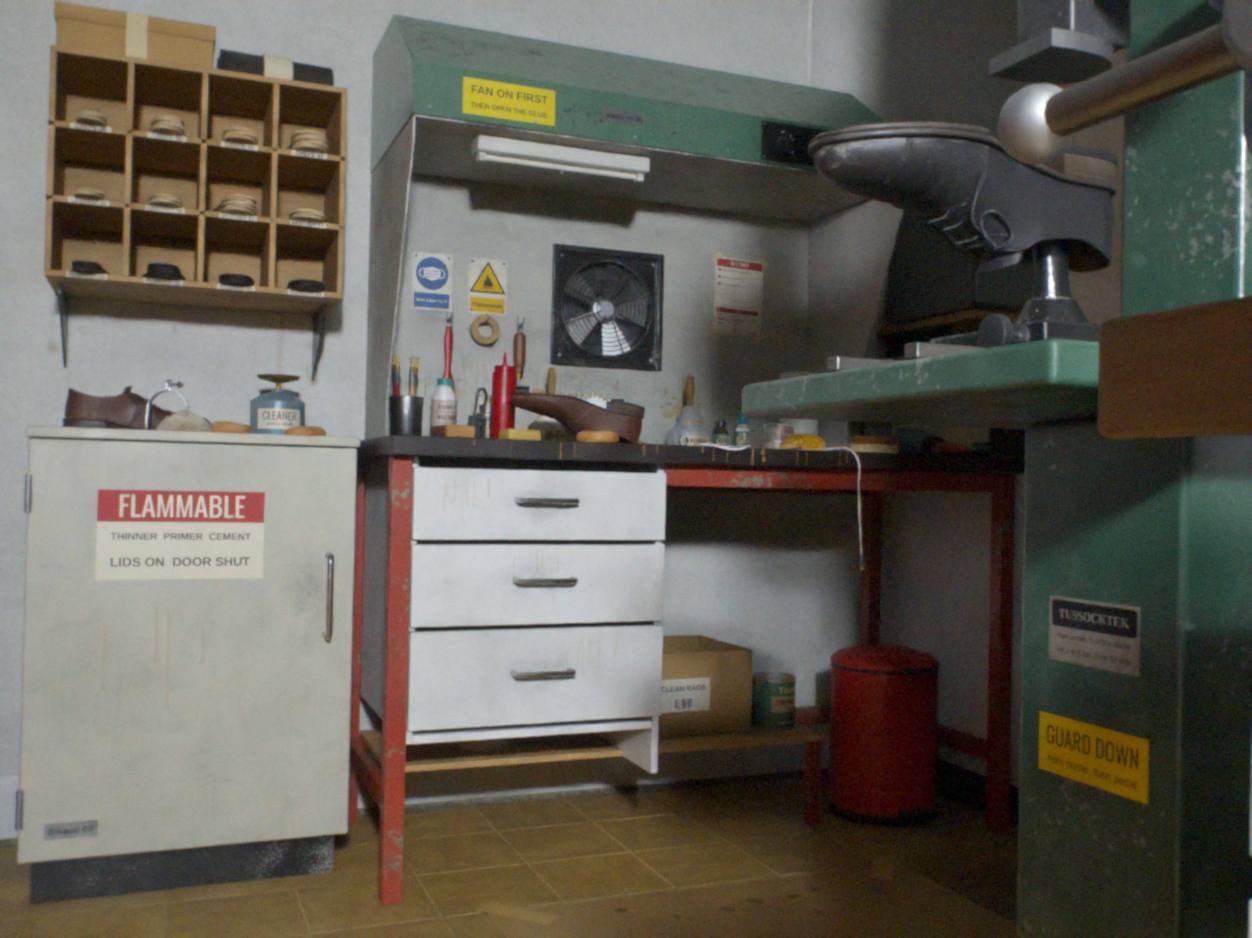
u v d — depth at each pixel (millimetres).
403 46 2448
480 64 2432
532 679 2308
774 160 2652
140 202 2597
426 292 2794
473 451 2223
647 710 2403
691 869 2439
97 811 2153
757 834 2695
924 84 3440
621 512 2382
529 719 2305
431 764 2412
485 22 2930
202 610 2224
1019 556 2793
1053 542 998
